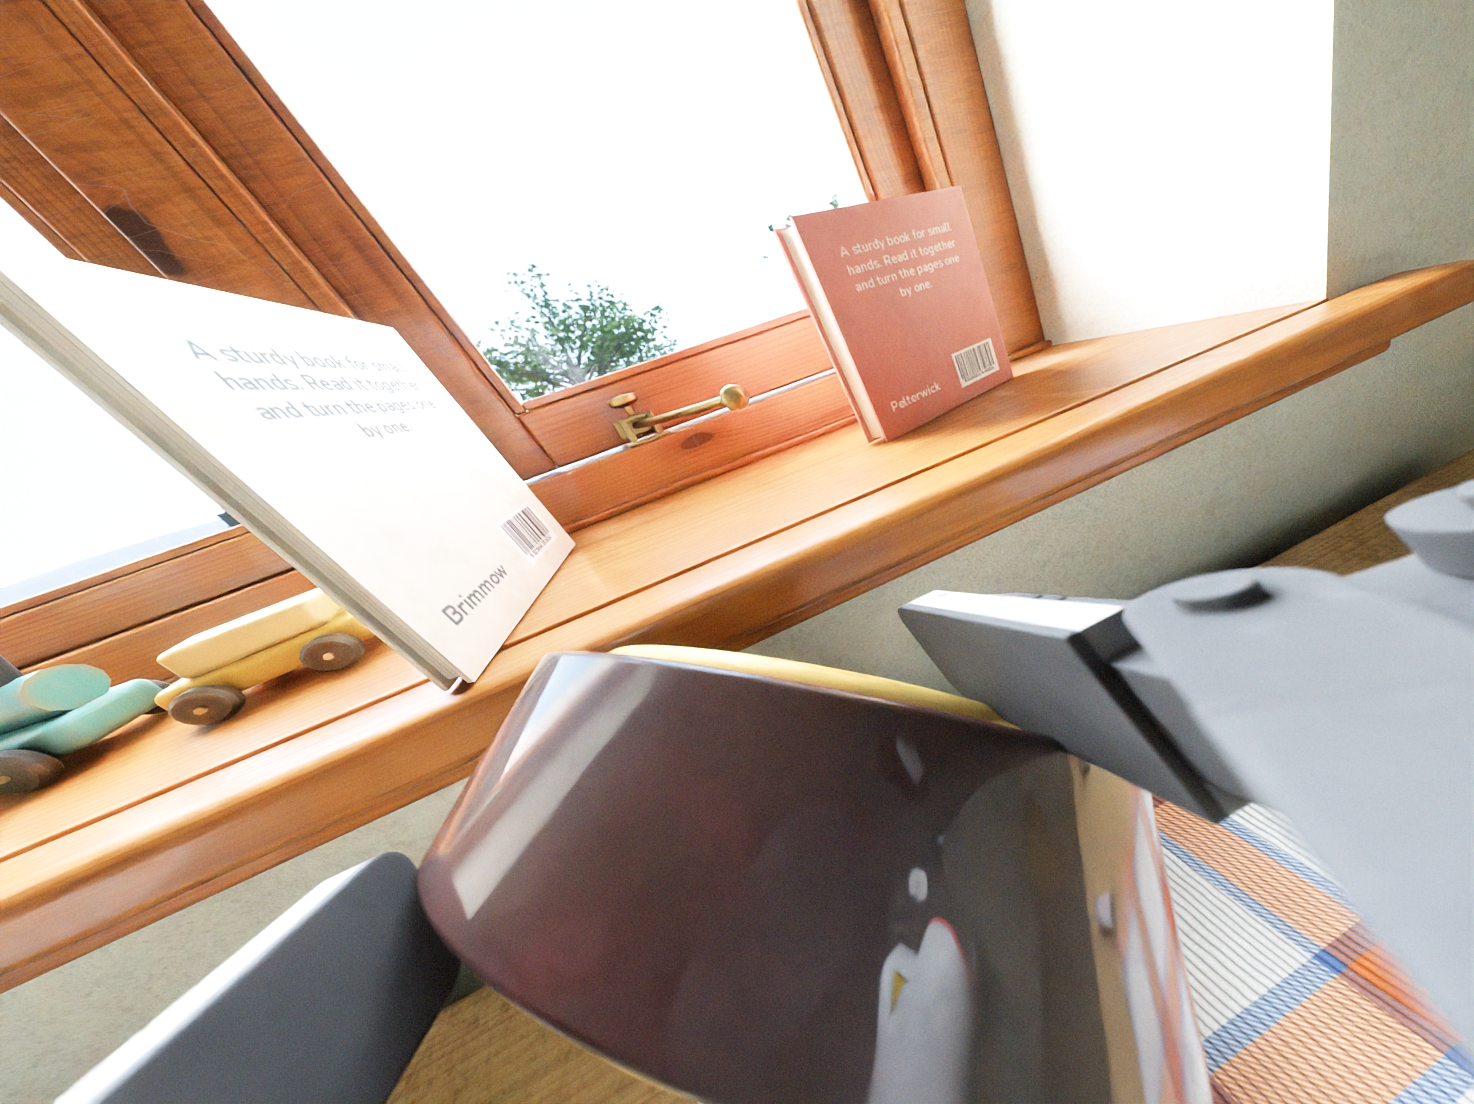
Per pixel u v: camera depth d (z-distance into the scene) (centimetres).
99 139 22.0
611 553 24.8
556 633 17.2
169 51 23.0
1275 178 24.7
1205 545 29.3
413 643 14.8
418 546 16.5
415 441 19.8
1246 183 25.7
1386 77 22.5
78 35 21.0
